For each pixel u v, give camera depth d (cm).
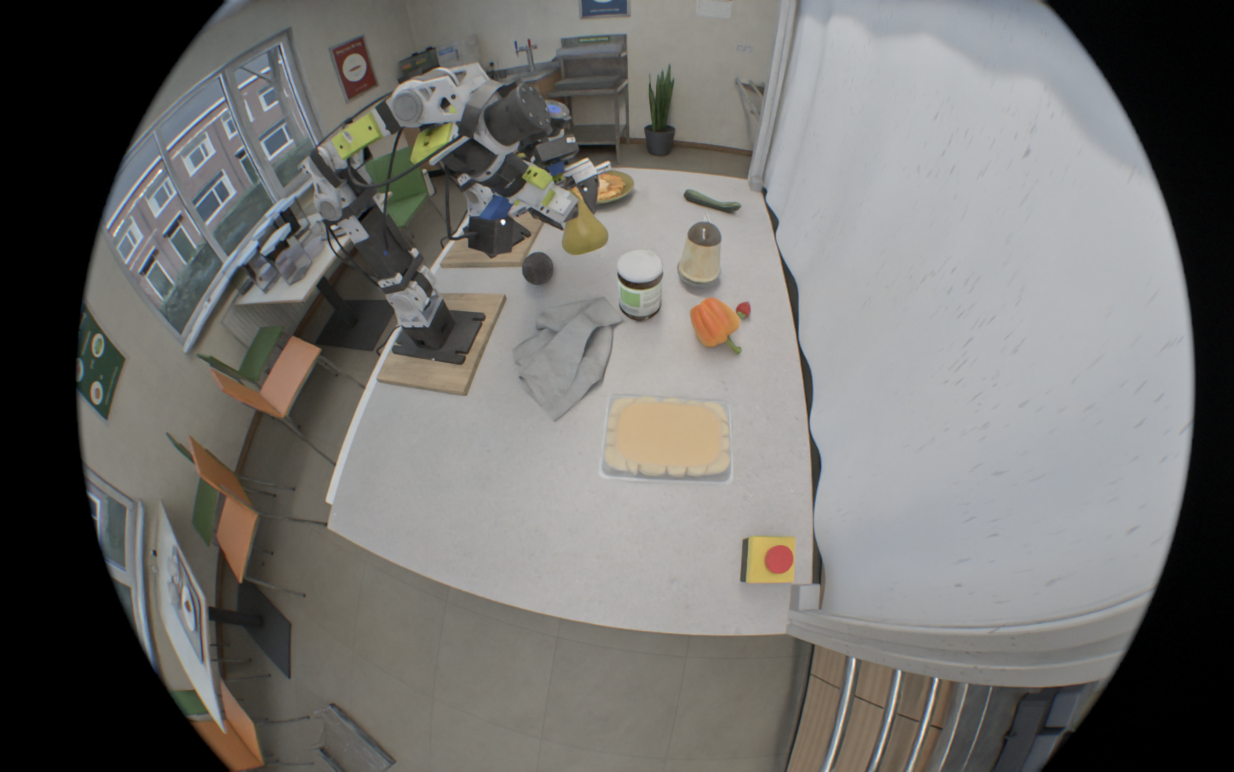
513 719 85.5
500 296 71.2
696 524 49.5
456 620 106.2
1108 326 5.4
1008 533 14.0
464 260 78.5
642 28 191.7
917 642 15.7
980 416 19.2
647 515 50.4
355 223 36.1
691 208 90.4
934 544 23.0
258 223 121.7
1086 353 7.7
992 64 8.0
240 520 73.4
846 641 25.7
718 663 99.8
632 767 75.4
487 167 33.6
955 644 11.7
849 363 46.4
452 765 66.9
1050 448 11.0
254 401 86.3
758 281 75.2
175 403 67.3
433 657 96.2
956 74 13.7
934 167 23.5
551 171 51.3
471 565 45.7
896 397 34.6
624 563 46.7
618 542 48.4
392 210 177.5
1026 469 13.3
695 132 282.2
